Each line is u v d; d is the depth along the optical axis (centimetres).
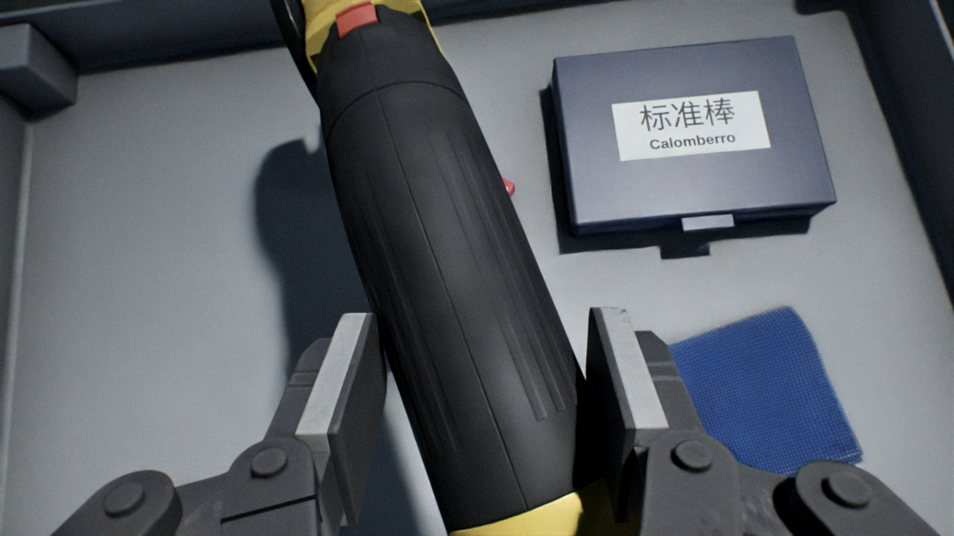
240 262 29.4
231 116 31.6
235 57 32.6
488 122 30.9
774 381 26.1
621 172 27.5
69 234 30.1
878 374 26.6
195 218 30.1
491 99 31.2
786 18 31.8
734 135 27.7
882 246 28.2
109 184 30.8
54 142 31.6
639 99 28.4
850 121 30.0
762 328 26.8
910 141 29.4
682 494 7.8
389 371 27.6
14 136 30.8
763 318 27.1
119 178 30.9
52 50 30.8
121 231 30.1
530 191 29.7
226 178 30.6
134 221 30.2
